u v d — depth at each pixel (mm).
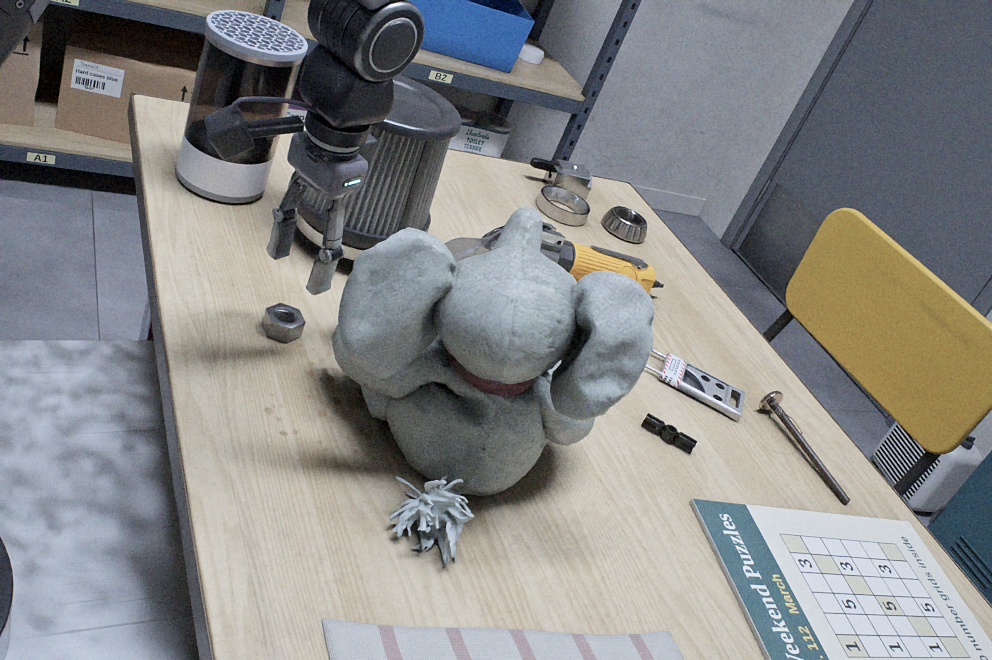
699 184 3430
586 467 777
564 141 2536
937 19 2662
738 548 754
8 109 2016
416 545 636
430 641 572
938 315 1274
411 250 599
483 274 603
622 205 1283
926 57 2689
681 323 1058
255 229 886
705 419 908
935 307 1279
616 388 606
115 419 784
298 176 695
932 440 1275
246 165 884
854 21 2920
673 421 884
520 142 3031
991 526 1898
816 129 3050
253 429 667
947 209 2598
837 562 788
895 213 2754
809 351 2916
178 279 777
